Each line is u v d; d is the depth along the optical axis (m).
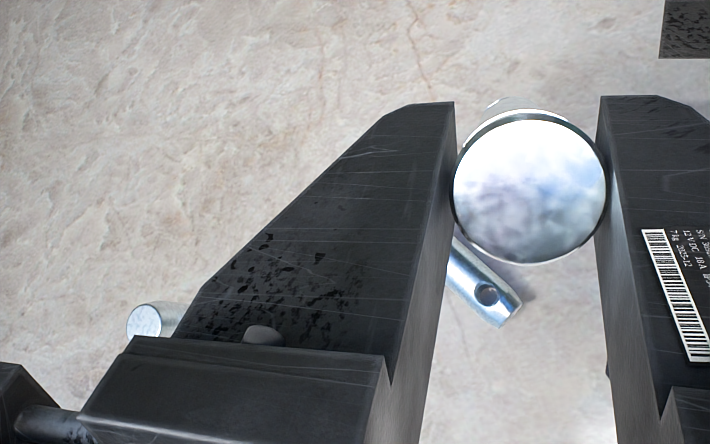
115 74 0.472
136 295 0.413
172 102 0.443
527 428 0.303
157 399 0.062
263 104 0.412
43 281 0.449
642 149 0.093
